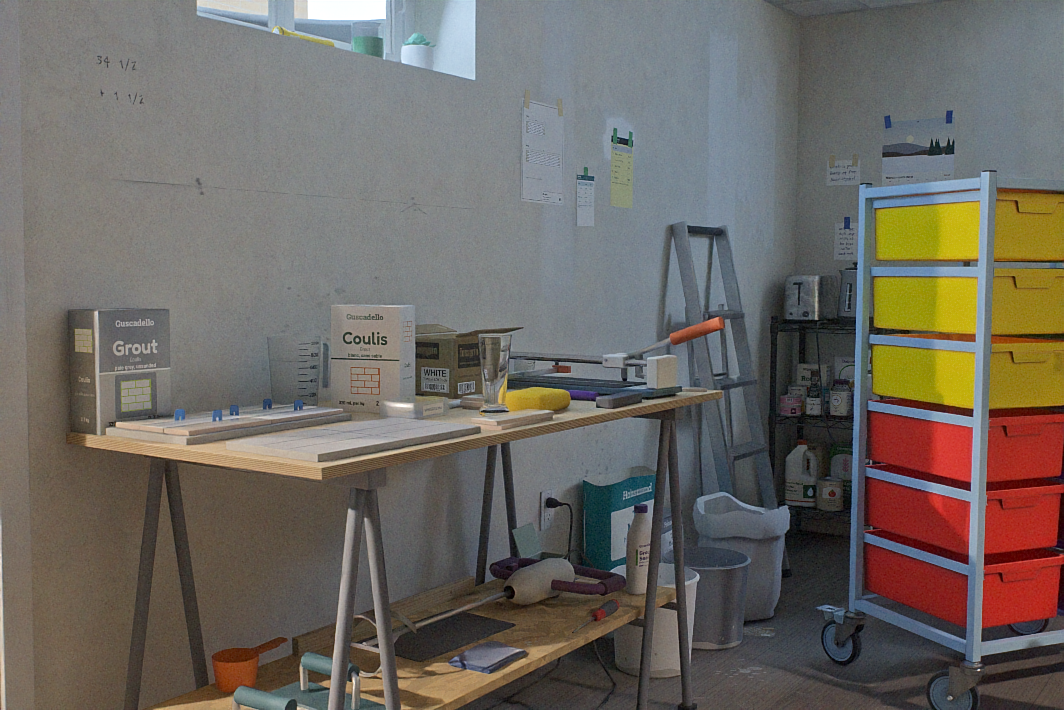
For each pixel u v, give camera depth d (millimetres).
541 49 3246
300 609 2557
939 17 4511
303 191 2509
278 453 1780
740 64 4353
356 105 2635
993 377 2797
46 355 2016
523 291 3224
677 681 3096
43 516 2025
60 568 2057
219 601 2364
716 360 4291
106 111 2095
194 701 2120
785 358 4853
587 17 3440
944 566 2894
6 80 1918
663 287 3916
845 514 4495
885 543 3094
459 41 3020
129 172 2141
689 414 4123
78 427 2034
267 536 2466
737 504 3782
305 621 2571
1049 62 4301
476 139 3015
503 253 3137
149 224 2182
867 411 3162
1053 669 3207
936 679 2838
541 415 2213
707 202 4169
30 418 1996
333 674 1827
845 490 4685
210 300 2311
